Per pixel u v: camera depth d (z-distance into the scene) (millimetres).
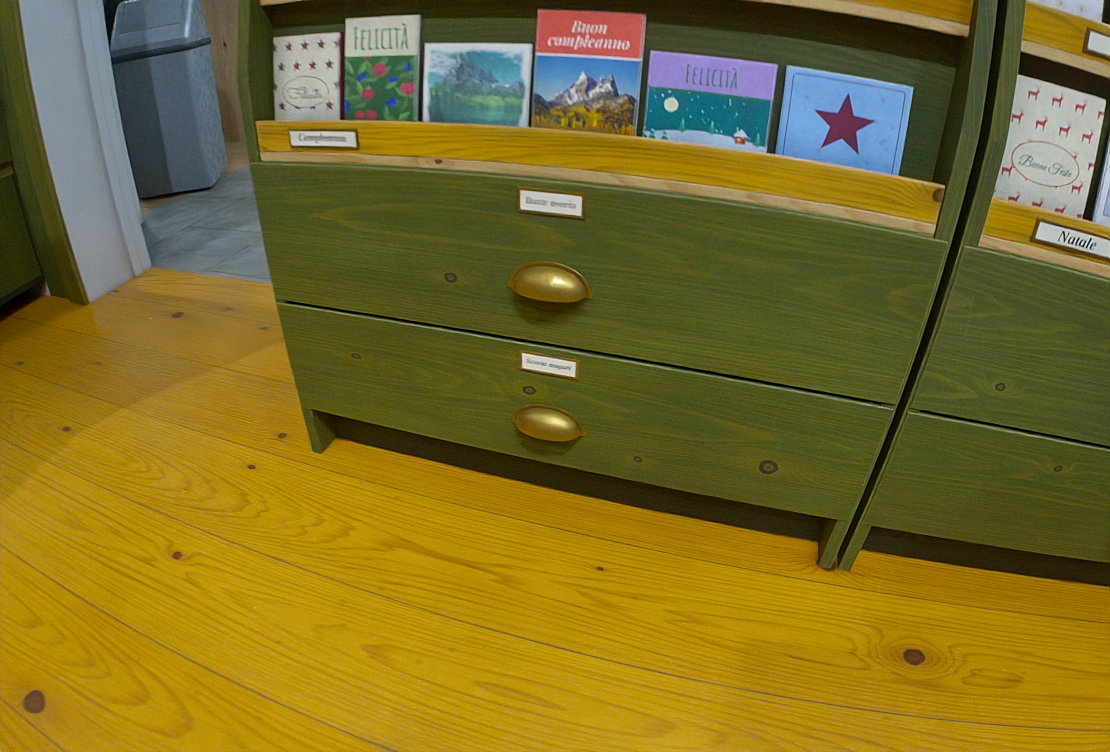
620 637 776
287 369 1267
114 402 1147
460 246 753
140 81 2047
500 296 776
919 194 575
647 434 827
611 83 645
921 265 607
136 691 647
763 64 595
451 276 780
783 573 864
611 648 762
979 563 850
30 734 561
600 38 627
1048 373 619
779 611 808
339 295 847
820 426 747
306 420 1014
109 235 1541
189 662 695
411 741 644
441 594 823
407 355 870
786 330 694
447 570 858
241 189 2370
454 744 645
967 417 680
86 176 1414
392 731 653
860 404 715
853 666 730
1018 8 462
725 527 940
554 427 836
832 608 809
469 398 880
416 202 736
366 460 1043
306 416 1009
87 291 1504
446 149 695
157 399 1162
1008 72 490
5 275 1394
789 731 660
